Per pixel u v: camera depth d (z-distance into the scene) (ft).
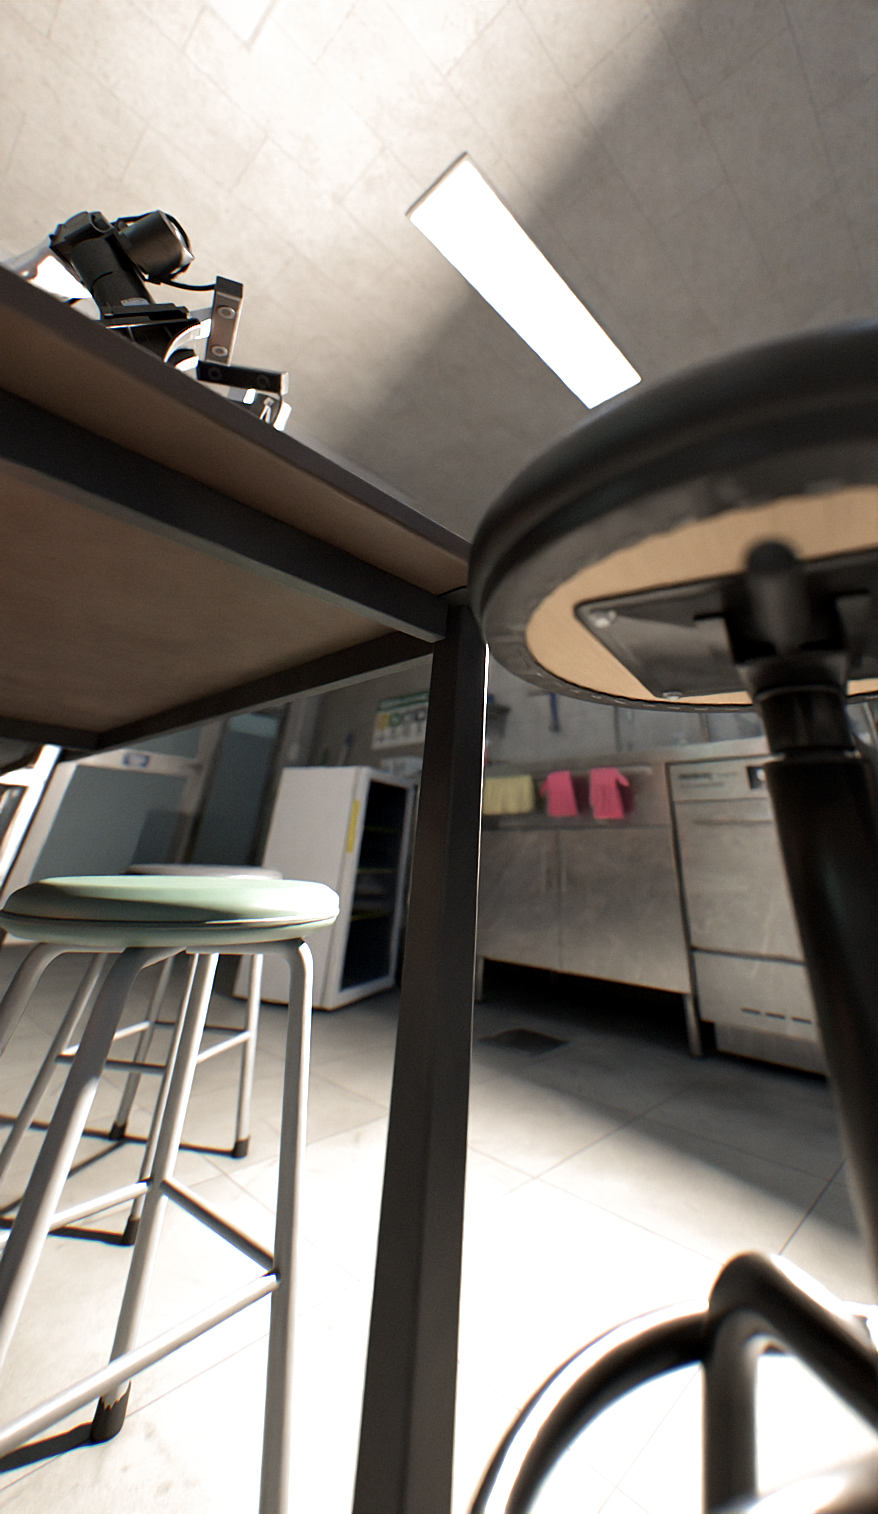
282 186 6.750
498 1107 4.125
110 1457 1.661
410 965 1.336
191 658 2.405
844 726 0.858
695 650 1.040
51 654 2.419
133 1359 1.260
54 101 6.055
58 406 1.052
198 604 1.875
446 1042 1.236
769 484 0.594
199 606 1.890
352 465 11.387
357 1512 0.945
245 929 1.603
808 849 0.780
